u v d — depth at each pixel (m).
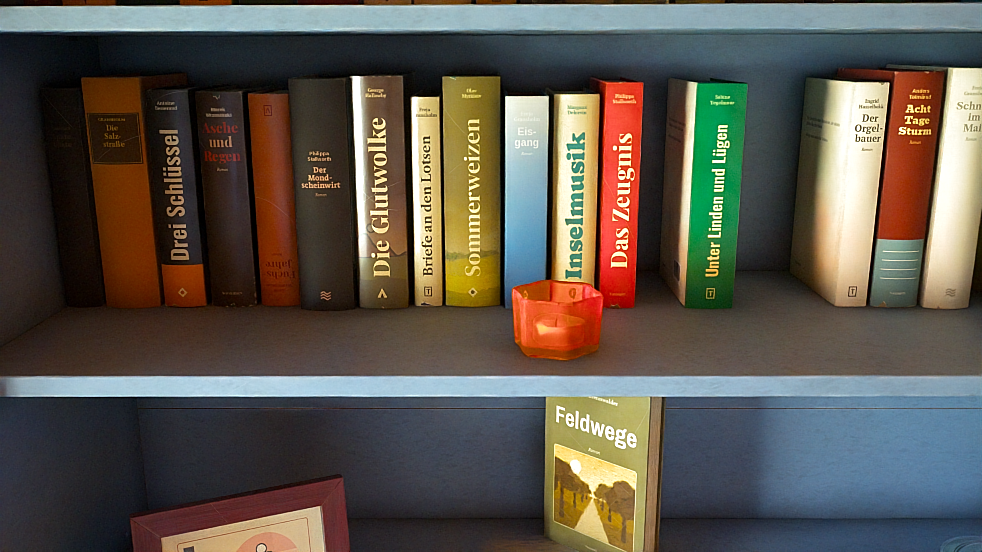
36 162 0.774
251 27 0.588
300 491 0.802
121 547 0.951
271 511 0.793
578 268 0.808
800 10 0.583
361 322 0.774
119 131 0.777
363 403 0.990
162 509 0.764
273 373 0.655
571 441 0.928
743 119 0.769
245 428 0.998
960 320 0.774
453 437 0.999
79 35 0.819
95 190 0.795
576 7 0.583
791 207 0.932
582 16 0.585
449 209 0.799
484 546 0.965
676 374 0.650
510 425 0.995
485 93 0.771
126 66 0.900
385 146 0.775
